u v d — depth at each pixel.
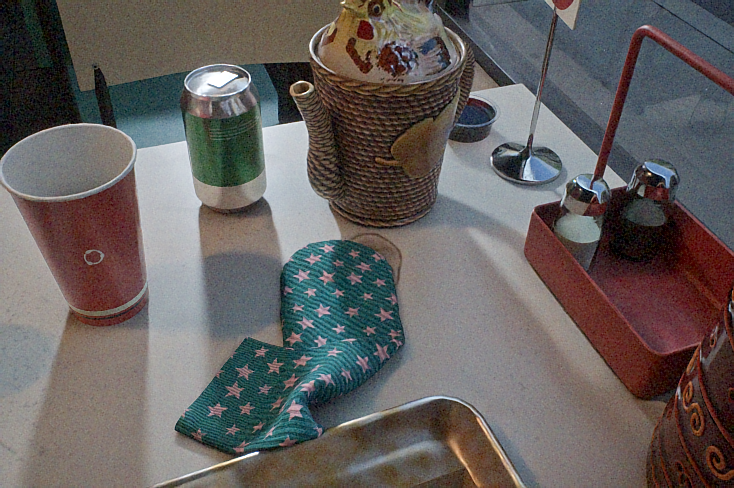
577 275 0.549
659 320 0.570
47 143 0.521
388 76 0.548
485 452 0.463
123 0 0.978
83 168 0.543
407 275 0.607
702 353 0.409
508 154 0.728
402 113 0.566
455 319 0.570
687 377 0.429
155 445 0.480
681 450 0.417
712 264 0.582
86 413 0.497
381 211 0.639
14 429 0.487
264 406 0.496
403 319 0.569
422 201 0.646
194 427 0.484
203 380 0.521
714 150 2.097
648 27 0.506
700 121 2.216
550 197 0.691
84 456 0.472
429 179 0.634
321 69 0.564
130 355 0.536
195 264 0.612
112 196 0.481
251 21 1.057
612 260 0.621
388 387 0.519
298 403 0.453
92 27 0.981
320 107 0.565
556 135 0.774
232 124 0.595
